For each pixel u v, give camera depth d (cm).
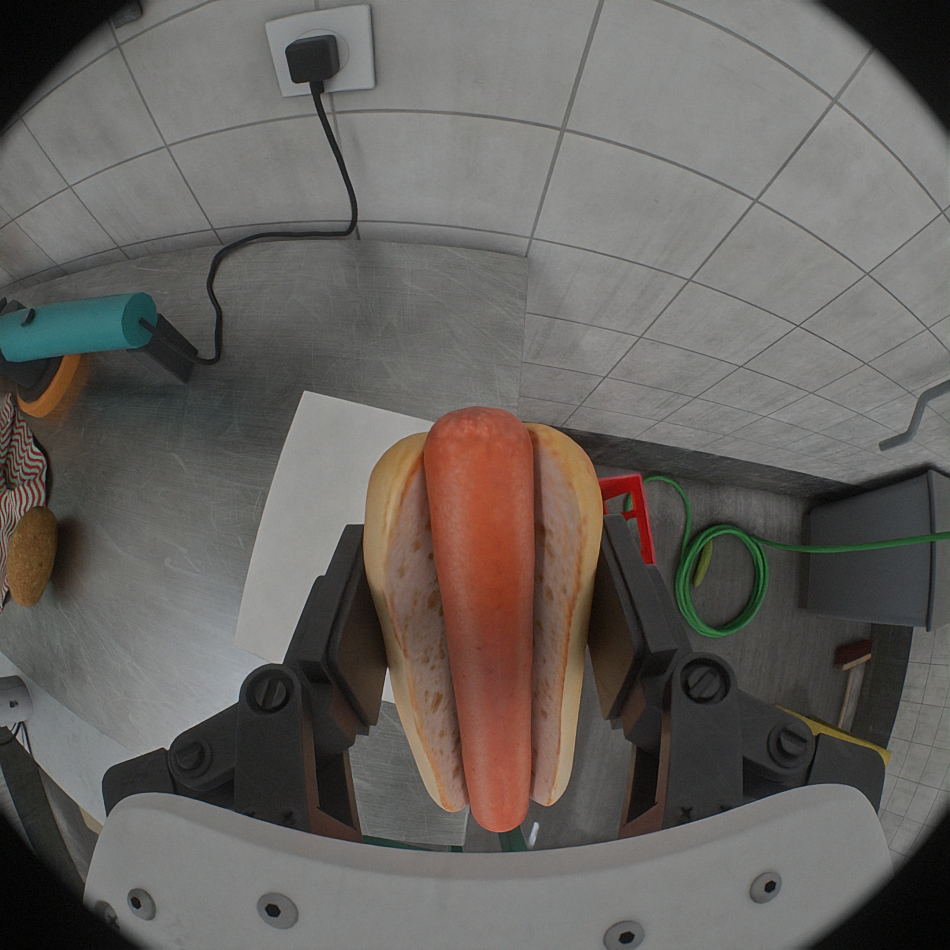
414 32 16.2
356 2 12.9
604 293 47.1
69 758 32.4
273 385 33.8
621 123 22.9
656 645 5.7
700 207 29.5
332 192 33.9
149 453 31.4
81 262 36.7
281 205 35.1
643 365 63.3
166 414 32.3
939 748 50.2
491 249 42.2
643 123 22.2
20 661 23.3
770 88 13.9
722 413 75.3
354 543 8.4
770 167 21.5
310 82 18.4
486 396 35.1
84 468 30.1
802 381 54.7
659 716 5.4
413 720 8.7
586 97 21.1
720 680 5.3
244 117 22.3
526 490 6.5
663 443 99.9
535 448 7.1
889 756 54.6
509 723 8.0
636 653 5.9
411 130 26.4
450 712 9.8
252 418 33.0
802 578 126.2
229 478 31.7
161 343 27.5
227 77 17.2
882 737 89.1
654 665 5.8
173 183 28.2
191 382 33.2
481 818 9.0
